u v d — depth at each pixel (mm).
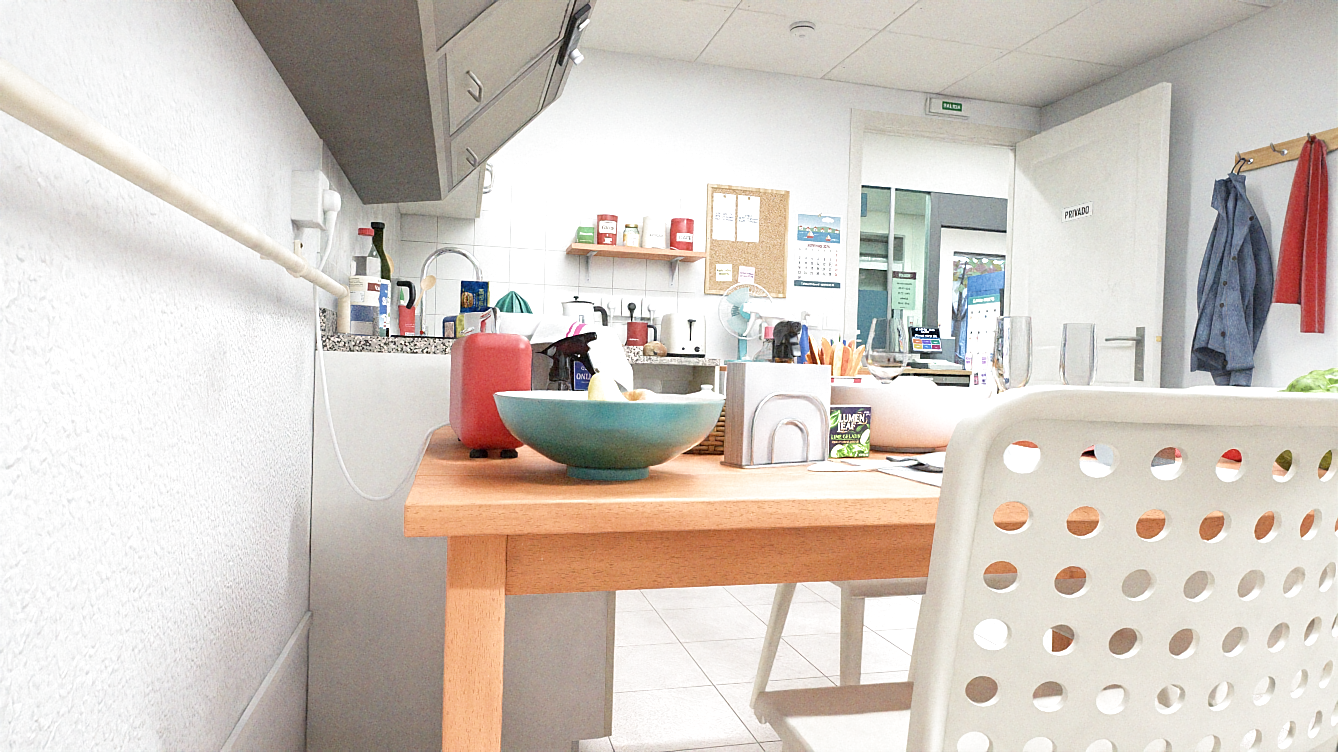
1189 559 610
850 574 809
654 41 3344
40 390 510
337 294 1375
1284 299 2699
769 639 1926
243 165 960
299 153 1278
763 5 2984
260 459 1079
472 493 709
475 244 3333
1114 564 612
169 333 732
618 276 3490
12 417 479
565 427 743
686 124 3561
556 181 3419
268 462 1125
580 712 1590
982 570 632
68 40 534
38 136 500
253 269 1018
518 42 1452
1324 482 619
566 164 3428
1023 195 3924
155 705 722
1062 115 3886
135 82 643
